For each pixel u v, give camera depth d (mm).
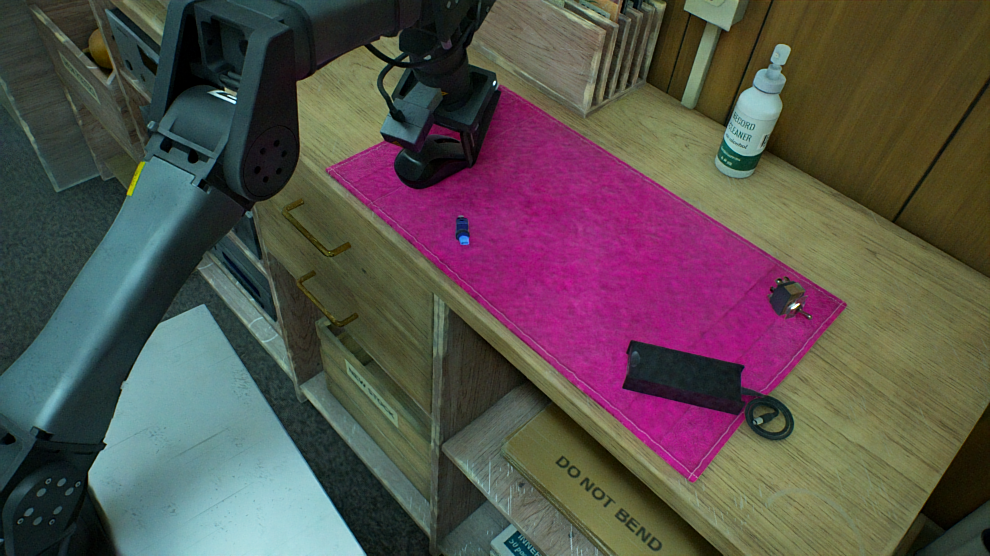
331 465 1502
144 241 466
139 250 464
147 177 475
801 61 864
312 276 1080
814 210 877
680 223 836
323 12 508
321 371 1579
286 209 956
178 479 584
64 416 444
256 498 578
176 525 558
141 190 475
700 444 636
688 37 965
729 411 657
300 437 1541
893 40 776
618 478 1003
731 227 844
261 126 472
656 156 928
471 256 773
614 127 965
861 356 725
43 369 450
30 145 2124
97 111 1639
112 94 1446
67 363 449
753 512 600
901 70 785
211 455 600
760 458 635
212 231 493
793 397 683
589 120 972
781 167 932
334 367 1423
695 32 954
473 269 760
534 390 1131
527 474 1006
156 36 1056
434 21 659
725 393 649
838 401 684
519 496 1008
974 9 708
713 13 881
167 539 550
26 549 451
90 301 459
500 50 1032
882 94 813
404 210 815
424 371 945
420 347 918
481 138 847
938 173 809
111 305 456
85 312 458
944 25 734
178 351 669
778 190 899
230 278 1547
